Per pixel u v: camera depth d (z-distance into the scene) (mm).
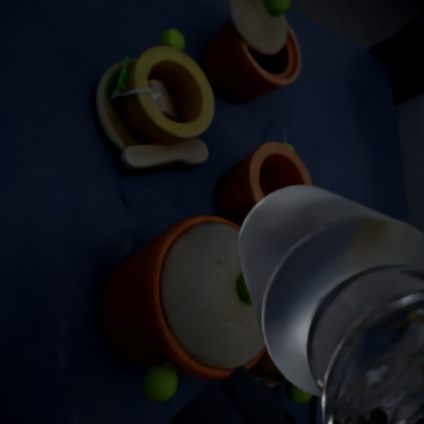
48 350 247
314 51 442
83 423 249
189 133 282
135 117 278
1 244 244
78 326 258
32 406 237
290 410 333
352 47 482
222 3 382
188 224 229
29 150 264
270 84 329
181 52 292
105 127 282
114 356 267
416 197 506
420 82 518
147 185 304
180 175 321
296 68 345
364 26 2430
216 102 355
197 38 357
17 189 255
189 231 227
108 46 309
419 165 509
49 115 275
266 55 359
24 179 258
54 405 243
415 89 522
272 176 340
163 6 344
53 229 262
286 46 350
